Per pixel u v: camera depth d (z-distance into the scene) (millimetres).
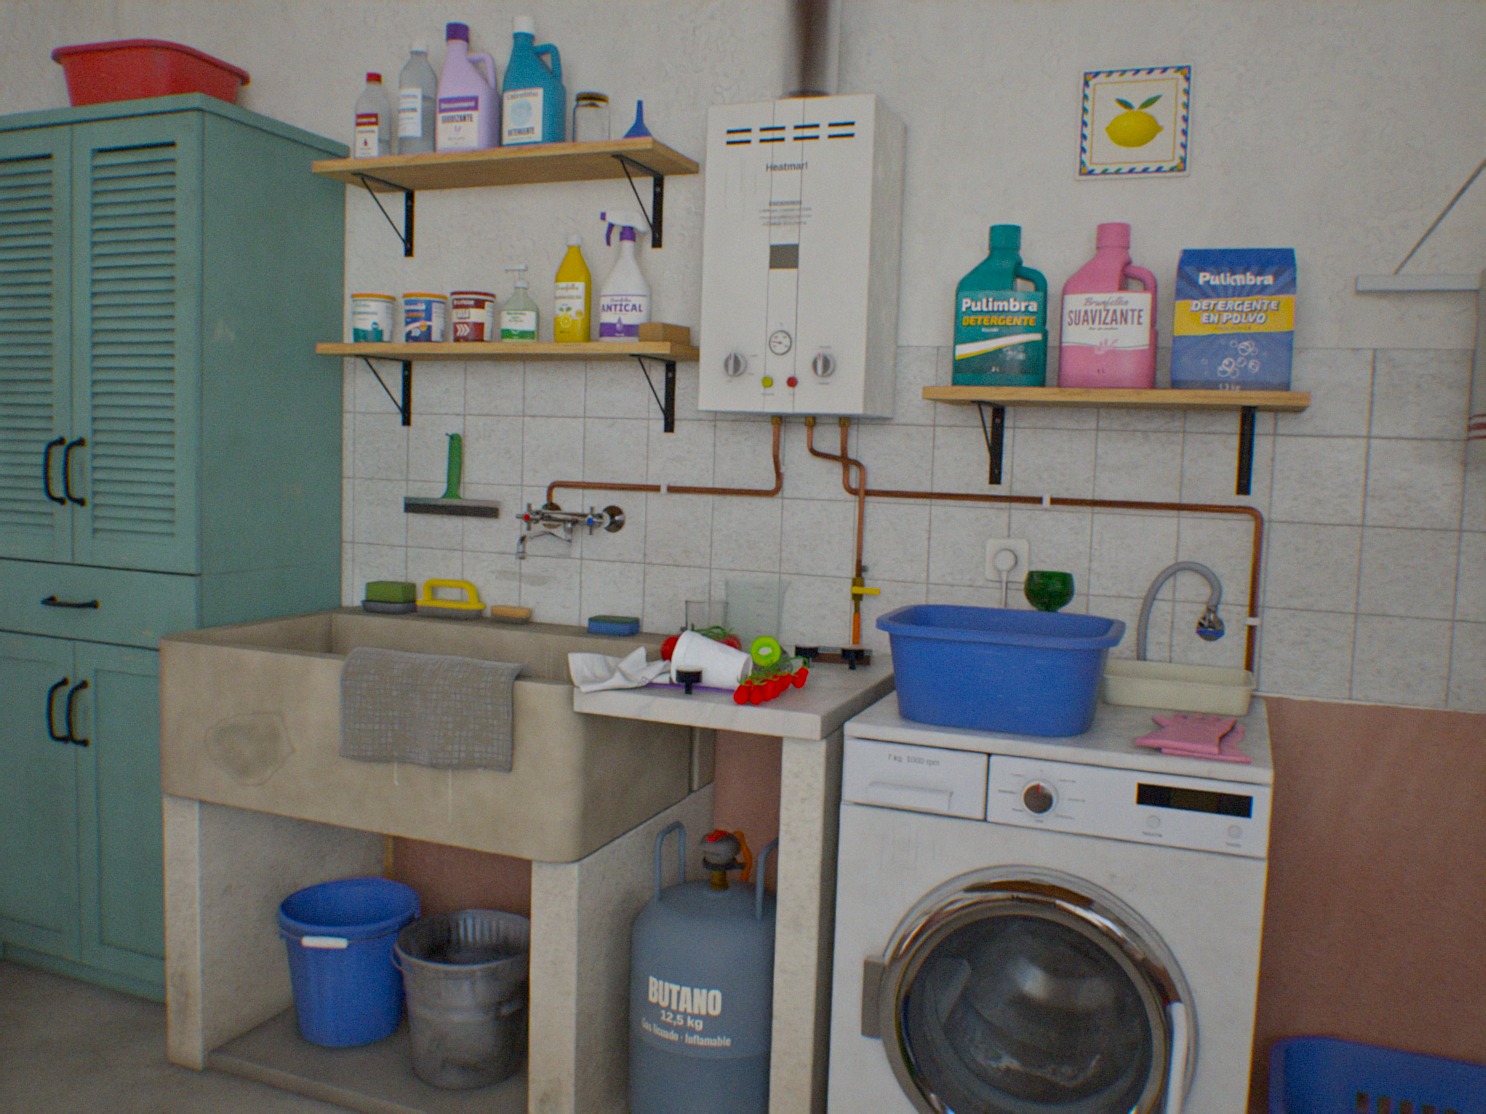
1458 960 2112
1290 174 2132
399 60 2784
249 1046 2455
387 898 2670
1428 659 2102
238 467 2602
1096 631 2001
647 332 2425
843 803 1874
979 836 1798
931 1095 1805
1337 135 2100
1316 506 2152
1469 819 2093
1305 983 2207
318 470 2833
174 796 2386
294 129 2671
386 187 2759
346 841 2787
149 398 2538
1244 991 1676
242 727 2271
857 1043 1889
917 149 2368
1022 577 2335
